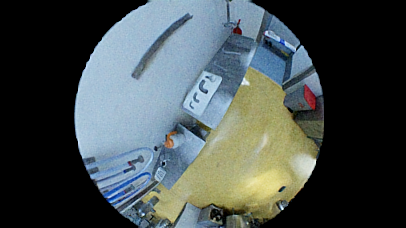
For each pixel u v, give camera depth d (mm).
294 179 702
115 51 119
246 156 1289
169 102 628
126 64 196
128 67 212
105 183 190
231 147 1395
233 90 610
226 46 641
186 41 372
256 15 275
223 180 1366
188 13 197
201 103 679
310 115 480
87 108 103
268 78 1217
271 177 1020
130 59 198
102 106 173
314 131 434
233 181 1299
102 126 194
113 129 263
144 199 2263
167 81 480
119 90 228
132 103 329
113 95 209
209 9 238
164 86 483
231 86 616
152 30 177
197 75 757
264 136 1212
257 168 1180
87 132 113
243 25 531
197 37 408
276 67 1130
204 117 667
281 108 1112
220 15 339
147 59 259
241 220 654
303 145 784
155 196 1930
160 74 397
